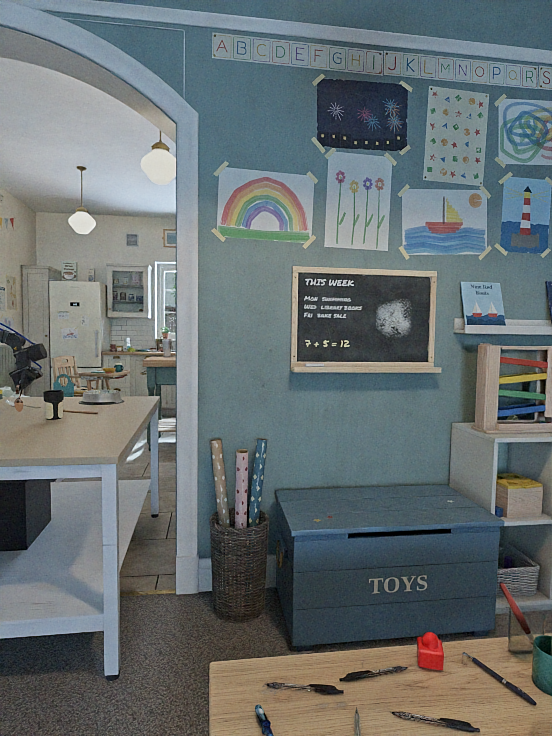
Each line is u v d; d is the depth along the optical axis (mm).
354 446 2189
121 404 2606
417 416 2223
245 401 2103
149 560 2404
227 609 1960
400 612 1754
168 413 6653
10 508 1965
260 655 1697
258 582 1901
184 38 1956
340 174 2091
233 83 2002
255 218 2052
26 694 1494
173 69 1964
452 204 2174
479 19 2134
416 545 1744
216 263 2044
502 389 2069
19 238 6162
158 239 6995
